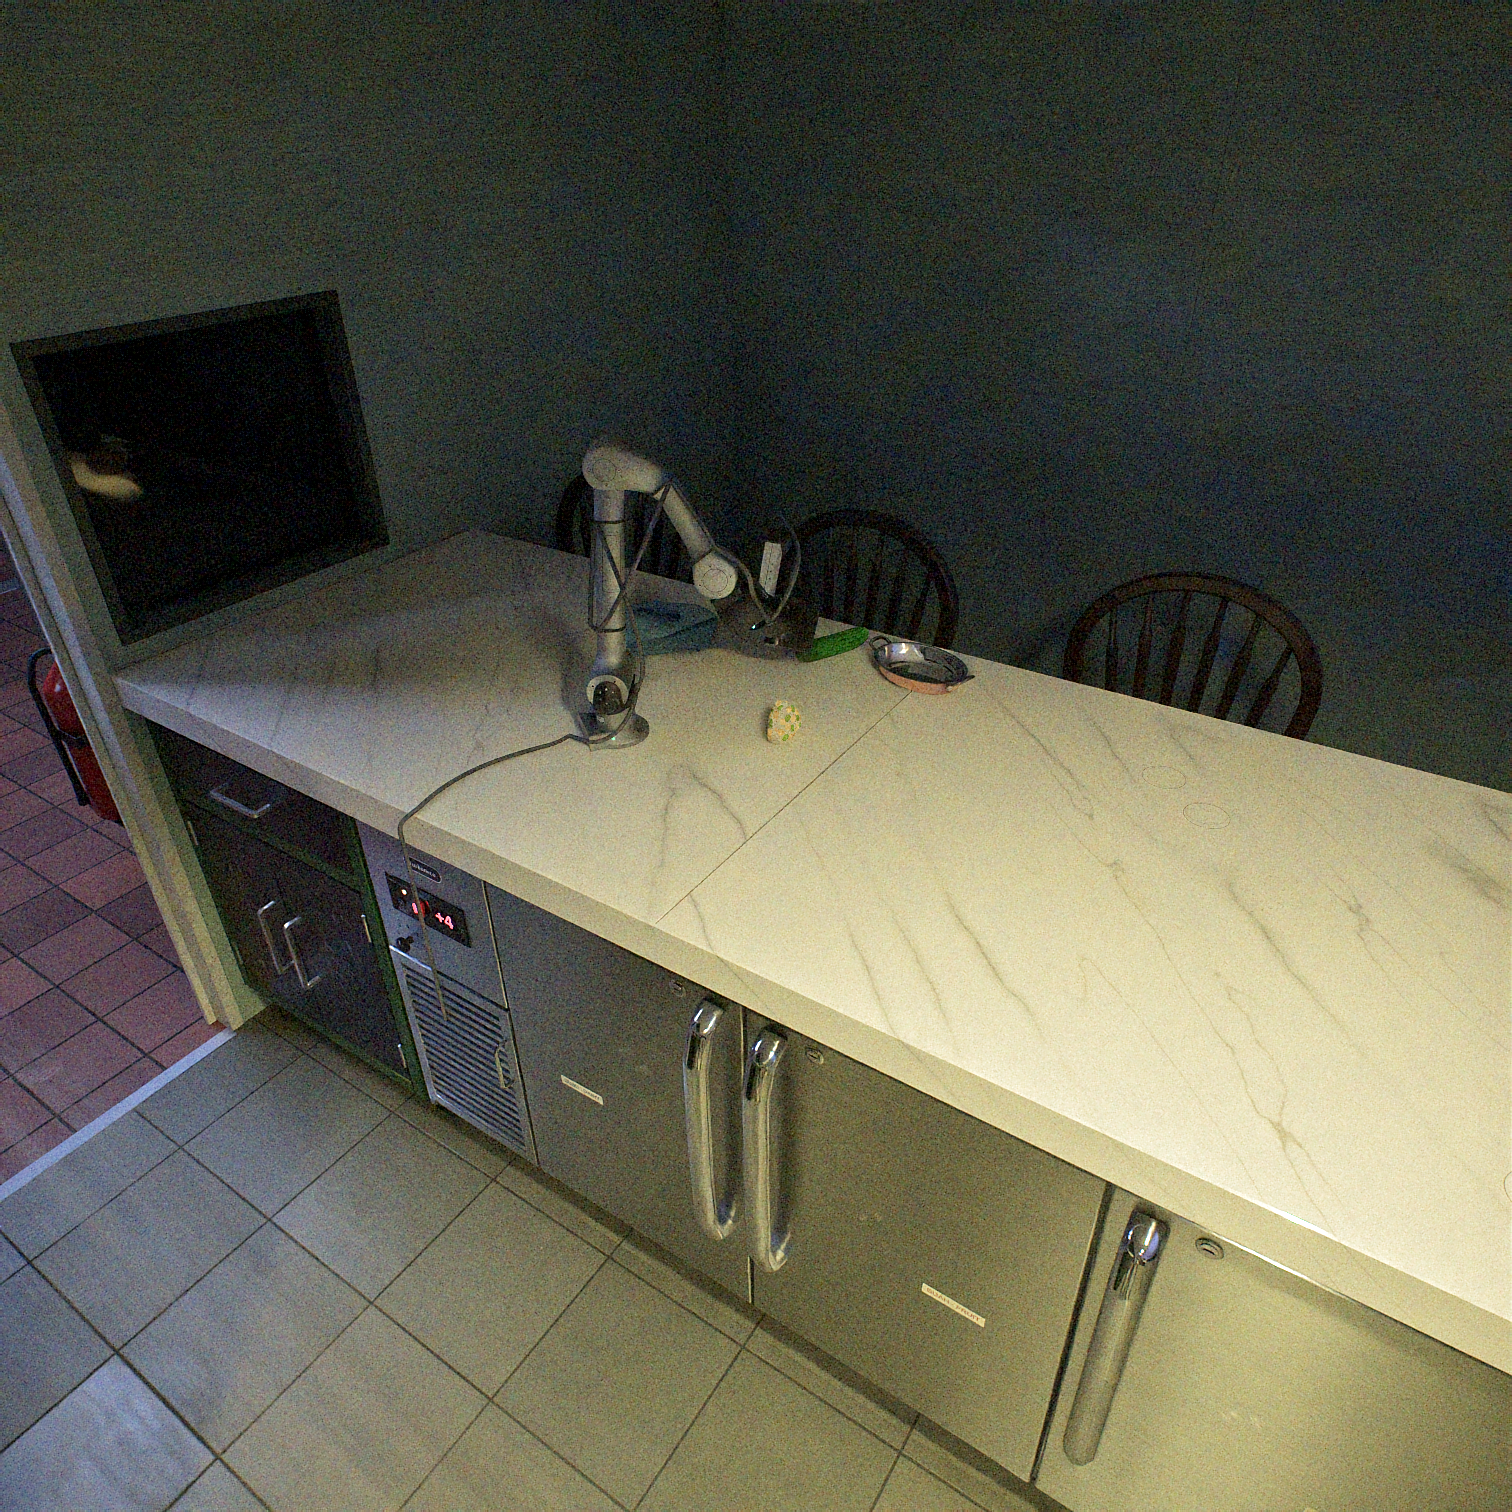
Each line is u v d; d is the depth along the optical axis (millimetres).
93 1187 2076
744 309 3194
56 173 1663
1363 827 1484
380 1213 2017
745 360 3273
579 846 1477
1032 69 2477
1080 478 2853
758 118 2900
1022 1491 1597
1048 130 2516
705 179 2948
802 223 2967
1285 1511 1211
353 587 2288
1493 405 2277
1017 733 1718
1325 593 2639
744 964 1270
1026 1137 1125
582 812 1548
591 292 2706
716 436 3340
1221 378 2550
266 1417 1706
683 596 2216
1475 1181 1002
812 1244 1529
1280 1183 1003
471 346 2436
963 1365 1450
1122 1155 1057
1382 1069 1118
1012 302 2743
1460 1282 917
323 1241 1969
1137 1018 1185
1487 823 1487
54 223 1680
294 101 1940
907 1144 1295
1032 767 1631
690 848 1469
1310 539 2602
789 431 3301
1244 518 2665
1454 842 1451
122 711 1992
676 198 2871
